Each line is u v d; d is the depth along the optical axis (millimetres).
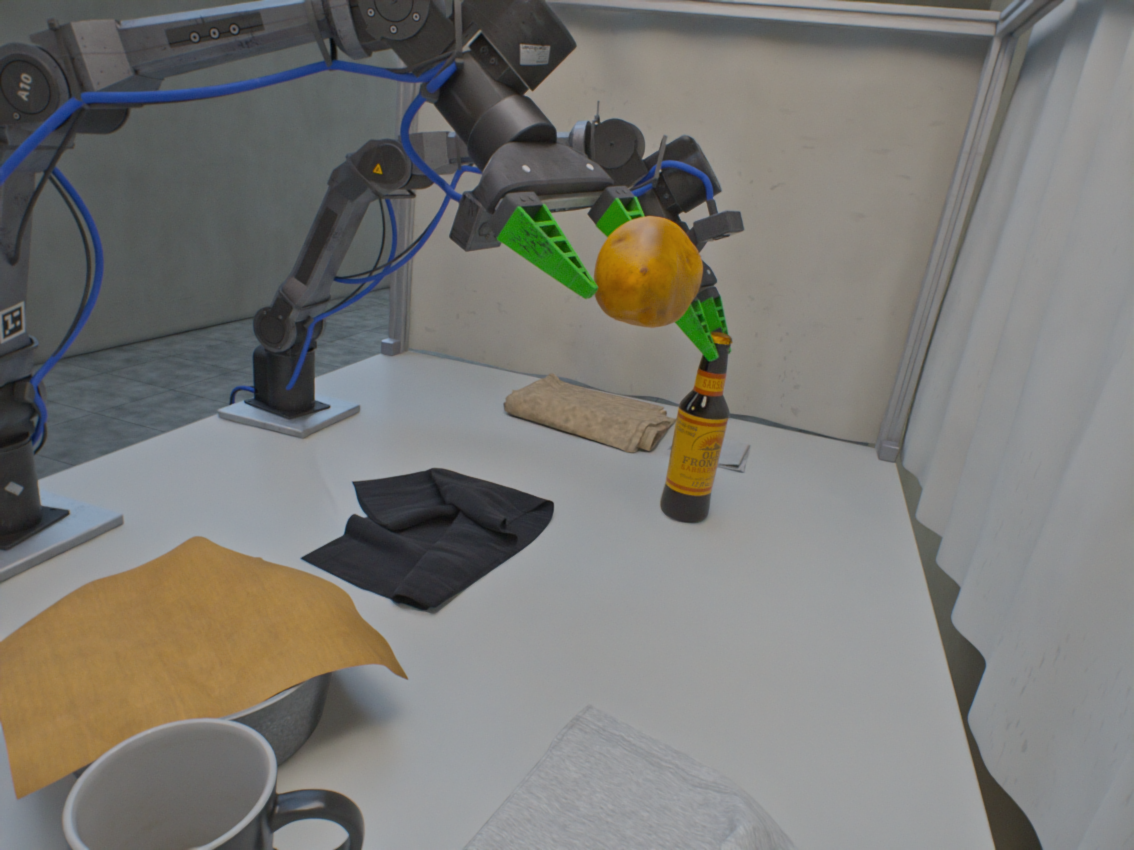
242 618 518
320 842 447
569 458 1062
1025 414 703
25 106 536
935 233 1169
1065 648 510
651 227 497
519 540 819
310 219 5160
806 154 1191
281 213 4872
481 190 504
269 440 994
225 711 452
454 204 1401
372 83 5485
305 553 744
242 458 932
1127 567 469
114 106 568
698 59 1192
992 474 813
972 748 1086
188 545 570
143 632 505
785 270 1259
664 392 1389
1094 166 649
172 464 893
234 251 4553
